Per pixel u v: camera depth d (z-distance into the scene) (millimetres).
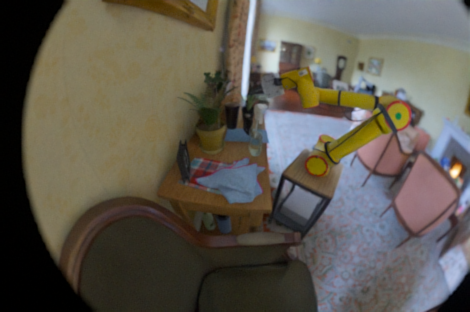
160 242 277
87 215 111
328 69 6485
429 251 571
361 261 781
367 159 1486
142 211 247
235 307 320
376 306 362
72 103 104
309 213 991
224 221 727
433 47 1708
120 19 153
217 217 711
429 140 2448
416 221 650
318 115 3687
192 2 411
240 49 1190
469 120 990
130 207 213
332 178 824
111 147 238
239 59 1238
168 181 486
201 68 820
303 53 6111
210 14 639
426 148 2542
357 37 5455
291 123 2989
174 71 517
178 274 300
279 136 2467
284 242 454
